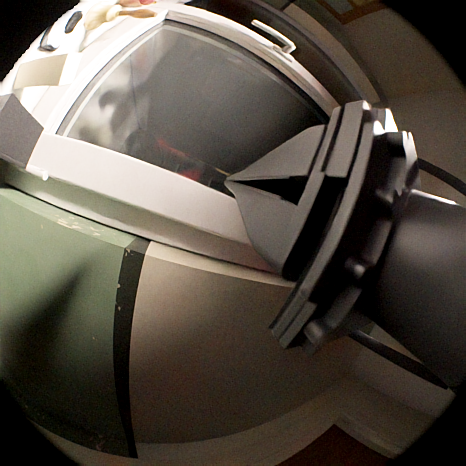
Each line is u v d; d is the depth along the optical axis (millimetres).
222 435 242
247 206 70
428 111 351
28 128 56
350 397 414
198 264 190
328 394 468
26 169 89
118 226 197
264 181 69
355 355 596
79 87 118
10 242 63
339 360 452
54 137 111
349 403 373
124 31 96
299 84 320
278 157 59
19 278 71
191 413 188
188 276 166
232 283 190
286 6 212
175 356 167
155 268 150
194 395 186
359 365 609
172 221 230
